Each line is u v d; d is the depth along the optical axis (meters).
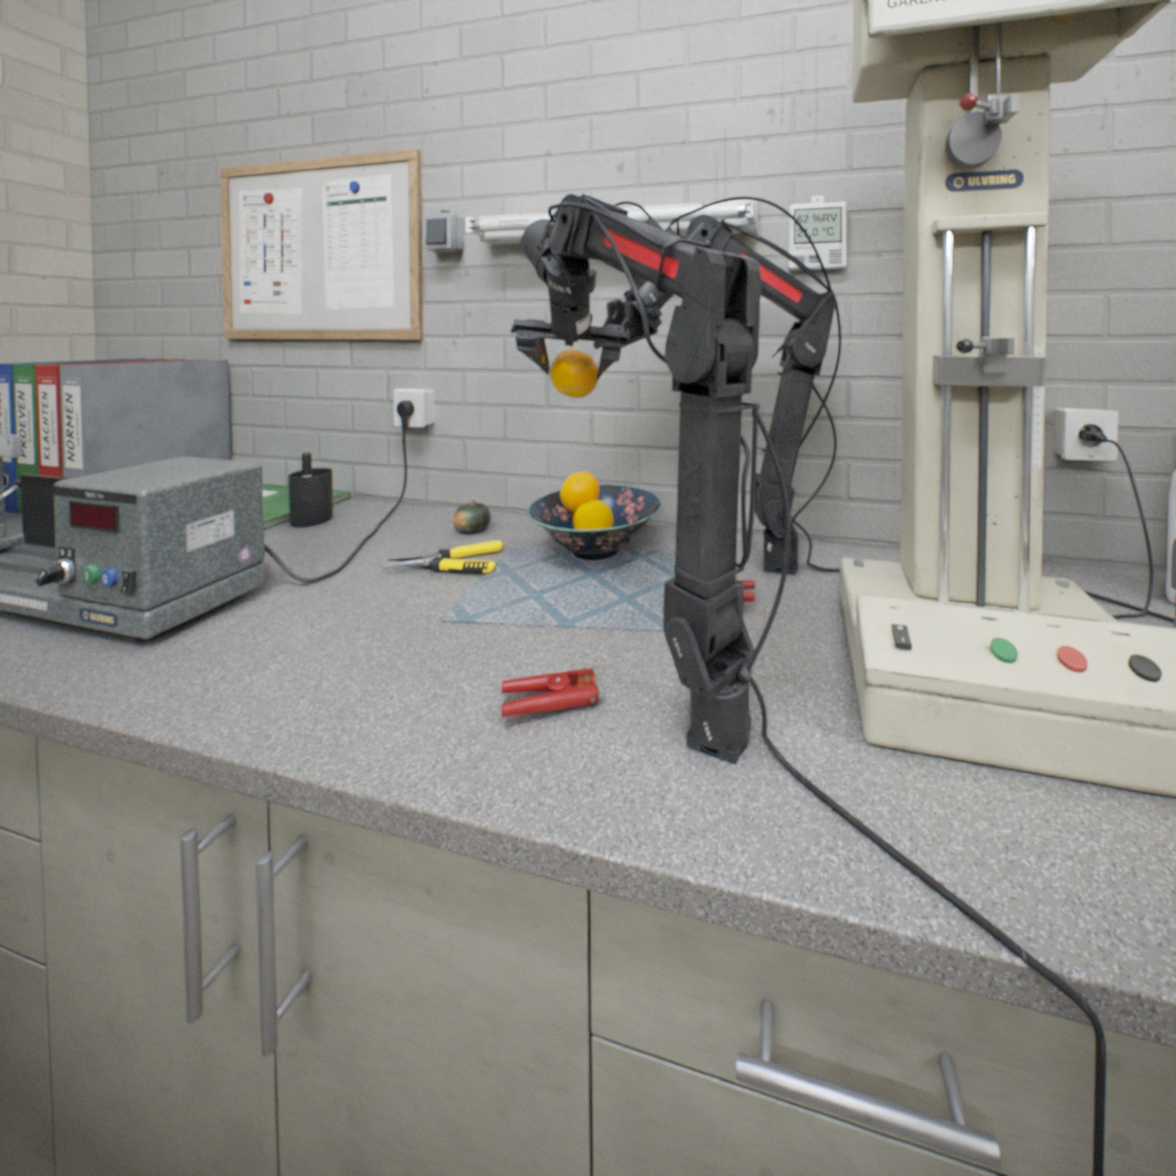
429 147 1.204
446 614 0.741
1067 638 0.513
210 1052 0.530
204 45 1.358
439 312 1.209
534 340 0.726
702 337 0.466
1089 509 0.909
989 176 0.630
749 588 0.783
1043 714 0.468
